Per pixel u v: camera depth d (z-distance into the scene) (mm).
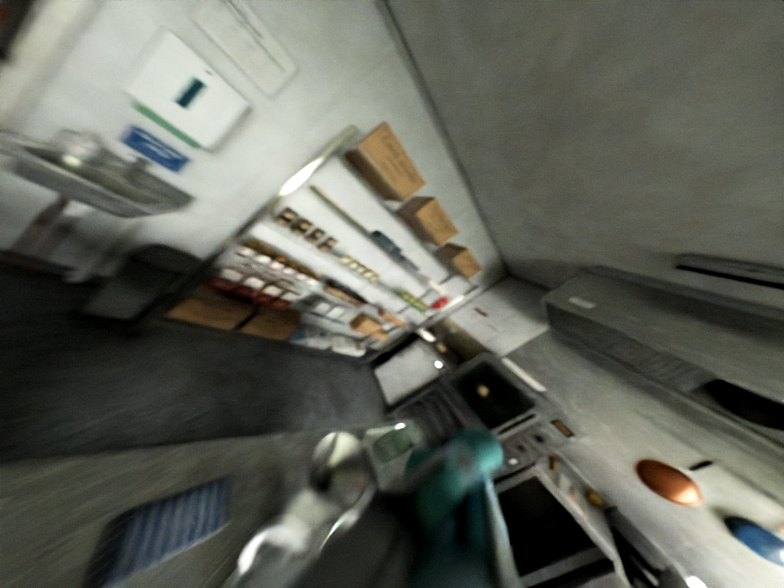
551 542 1239
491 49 776
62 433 698
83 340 944
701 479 1175
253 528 286
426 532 61
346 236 1553
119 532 212
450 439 99
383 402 2046
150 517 231
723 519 1077
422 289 2321
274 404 1282
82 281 1161
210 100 831
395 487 71
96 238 1061
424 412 1906
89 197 783
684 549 1086
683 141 655
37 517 201
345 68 972
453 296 2651
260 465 351
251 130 999
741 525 1011
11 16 1407
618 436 1433
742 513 1061
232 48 822
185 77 774
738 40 464
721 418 1248
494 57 791
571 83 711
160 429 860
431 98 1147
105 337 1008
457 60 888
